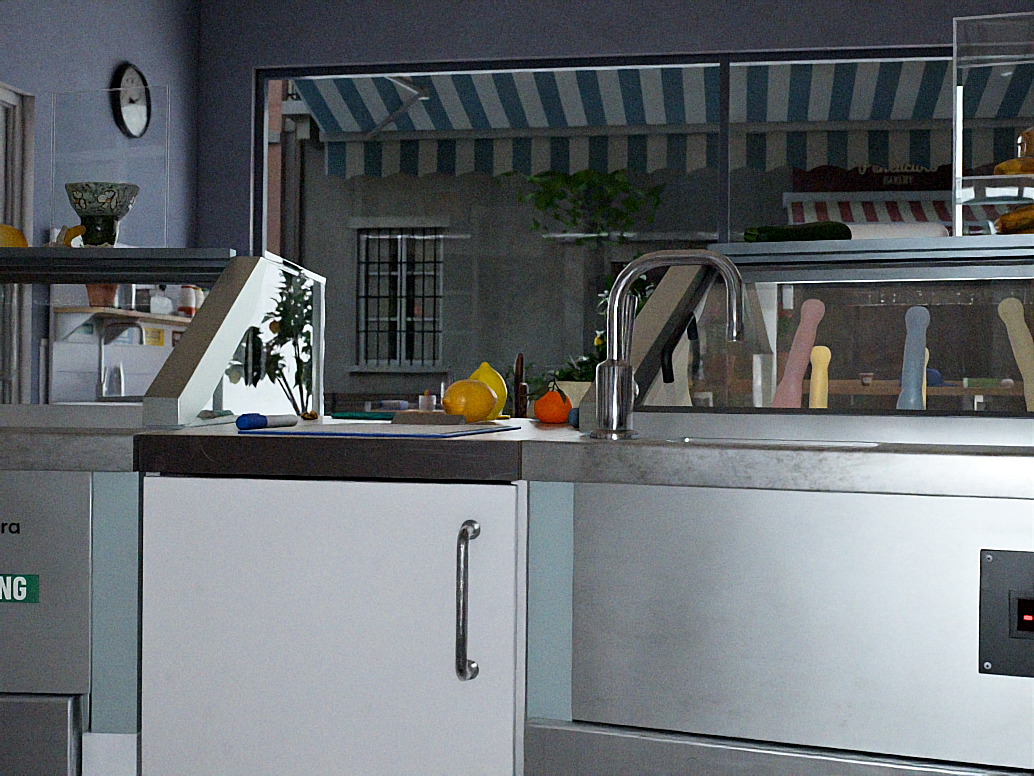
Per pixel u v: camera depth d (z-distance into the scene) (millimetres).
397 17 6705
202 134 6883
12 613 1367
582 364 5861
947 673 1151
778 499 1209
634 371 1494
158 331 6361
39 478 1367
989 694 1137
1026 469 1113
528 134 8075
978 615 1141
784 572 1207
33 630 1366
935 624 1155
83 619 1364
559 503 1297
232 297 1784
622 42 6505
